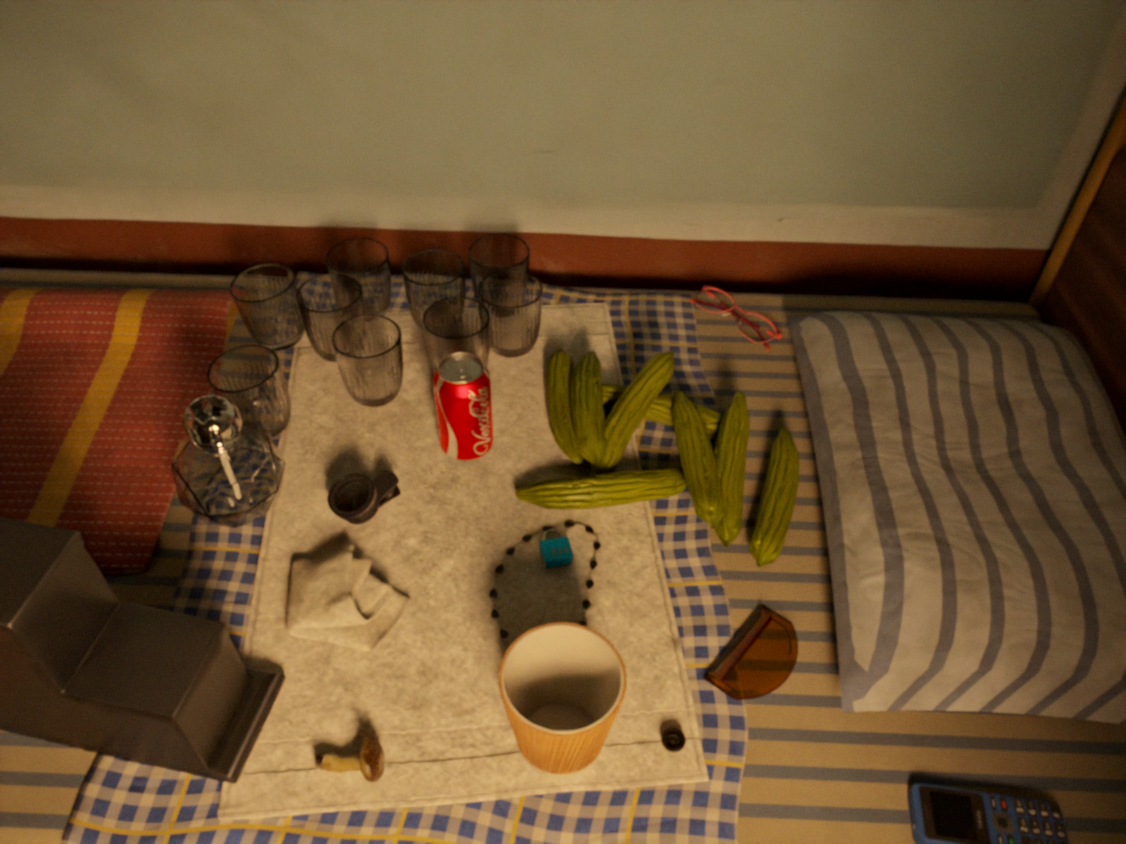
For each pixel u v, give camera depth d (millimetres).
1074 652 796
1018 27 1103
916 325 1100
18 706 771
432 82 1179
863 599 844
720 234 1323
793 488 1000
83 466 1043
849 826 776
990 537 868
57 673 717
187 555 964
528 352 1196
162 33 1148
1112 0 1077
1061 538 869
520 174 1267
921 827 763
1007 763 817
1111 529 876
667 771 805
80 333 1192
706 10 1103
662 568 957
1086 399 1005
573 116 1205
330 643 890
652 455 1073
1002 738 833
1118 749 827
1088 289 1192
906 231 1308
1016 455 961
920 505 893
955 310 1274
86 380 1143
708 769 809
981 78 1148
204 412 942
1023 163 1227
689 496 1030
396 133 1231
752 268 1362
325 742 820
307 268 1393
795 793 796
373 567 954
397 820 774
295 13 1124
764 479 1050
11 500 1005
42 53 1172
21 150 1271
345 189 1295
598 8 1106
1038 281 1314
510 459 1063
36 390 1130
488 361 1183
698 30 1120
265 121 1226
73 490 1016
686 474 1001
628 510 1012
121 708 722
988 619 809
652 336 1226
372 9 1117
